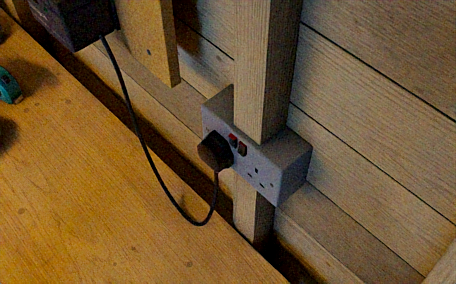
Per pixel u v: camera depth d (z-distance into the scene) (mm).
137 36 682
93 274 821
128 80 1002
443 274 413
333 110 569
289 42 535
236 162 698
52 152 960
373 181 589
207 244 850
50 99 1037
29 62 1098
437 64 429
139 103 1029
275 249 927
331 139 603
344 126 571
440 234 553
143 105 1019
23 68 1087
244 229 846
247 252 841
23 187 916
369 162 575
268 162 628
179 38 745
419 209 555
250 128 632
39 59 1103
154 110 988
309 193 717
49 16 660
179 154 1023
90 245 850
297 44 551
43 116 1011
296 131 651
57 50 1252
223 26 640
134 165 942
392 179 561
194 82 790
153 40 653
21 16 1157
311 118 611
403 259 634
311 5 501
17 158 953
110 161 948
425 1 404
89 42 684
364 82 507
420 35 425
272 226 872
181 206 892
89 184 919
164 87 888
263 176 660
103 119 1006
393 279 678
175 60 667
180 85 834
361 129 552
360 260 716
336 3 475
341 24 486
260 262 831
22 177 929
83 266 829
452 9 390
